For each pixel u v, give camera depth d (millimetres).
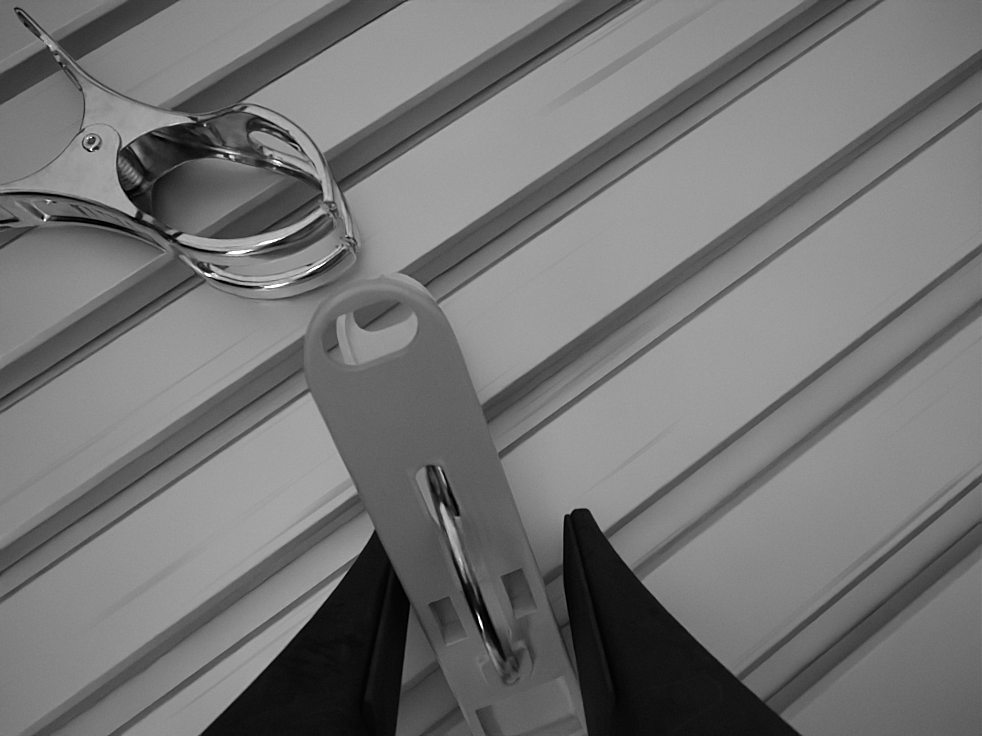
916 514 137
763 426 155
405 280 133
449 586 104
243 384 150
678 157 159
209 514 141
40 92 169
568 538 120
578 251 154
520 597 113
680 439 143
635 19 170
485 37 170
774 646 132
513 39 170
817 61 165
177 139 160
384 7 184
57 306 155
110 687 140
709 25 169
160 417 147
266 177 161
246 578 139
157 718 132
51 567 140
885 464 140
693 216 155
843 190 169
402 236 156
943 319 160
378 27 171
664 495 151
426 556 102
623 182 158
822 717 128
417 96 166
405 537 100
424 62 168
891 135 173
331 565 150
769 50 177
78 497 145
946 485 138
